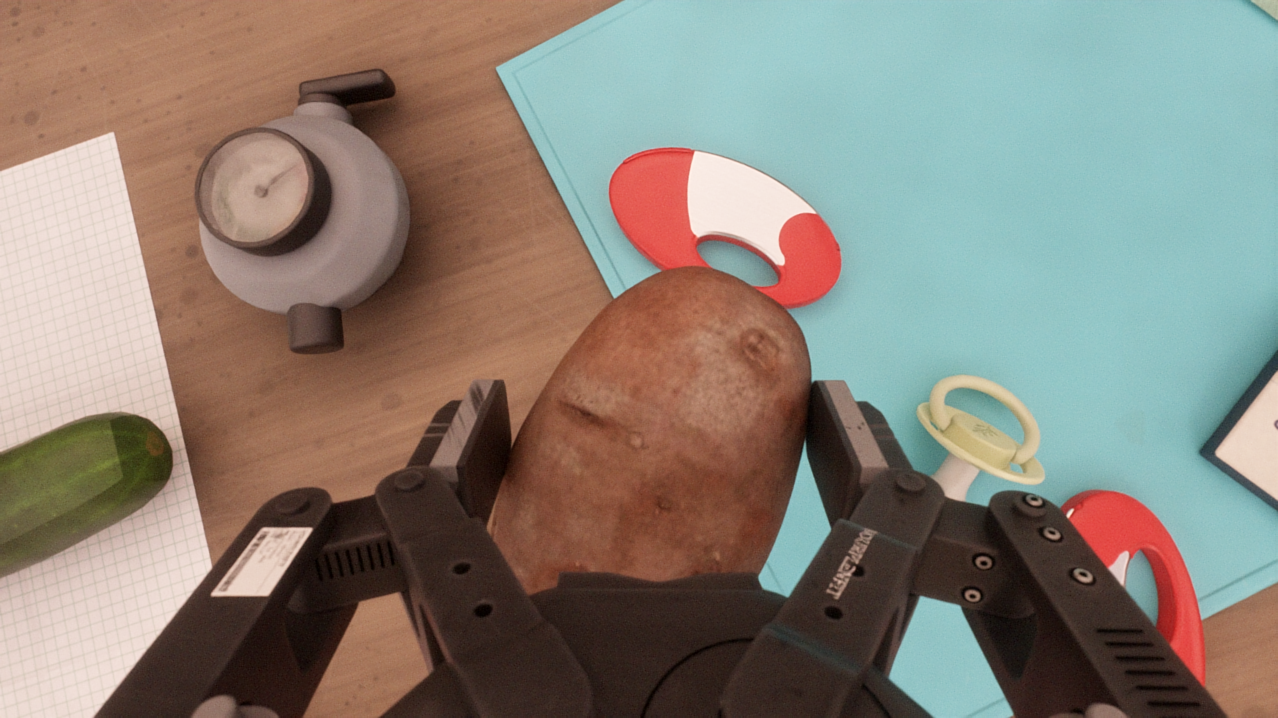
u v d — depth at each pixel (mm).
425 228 275
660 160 259
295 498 116
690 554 144
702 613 96
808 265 250
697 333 148
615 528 142
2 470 231
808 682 77
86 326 280
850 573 97
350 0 290
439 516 113
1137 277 249
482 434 141
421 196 276
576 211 269
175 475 269
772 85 269
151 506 268
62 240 286
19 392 279
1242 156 252
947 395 249
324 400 269
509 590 92
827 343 255
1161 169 254
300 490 120
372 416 267
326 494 119
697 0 276
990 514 114
